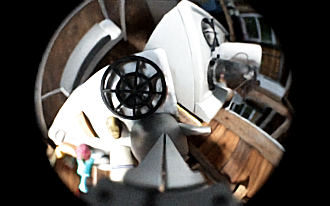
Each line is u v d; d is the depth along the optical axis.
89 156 0.084
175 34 0.202
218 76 0.222
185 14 0.094
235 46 0.153
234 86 0.176
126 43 0.589
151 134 0.146
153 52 0.135
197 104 0.343
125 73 0.128
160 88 0.191
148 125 0.170
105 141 0.162
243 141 0.208
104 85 0.106
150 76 0.161
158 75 0.170
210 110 0.313
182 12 0.092
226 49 0.213
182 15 0.104
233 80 0.167
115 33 0.339
